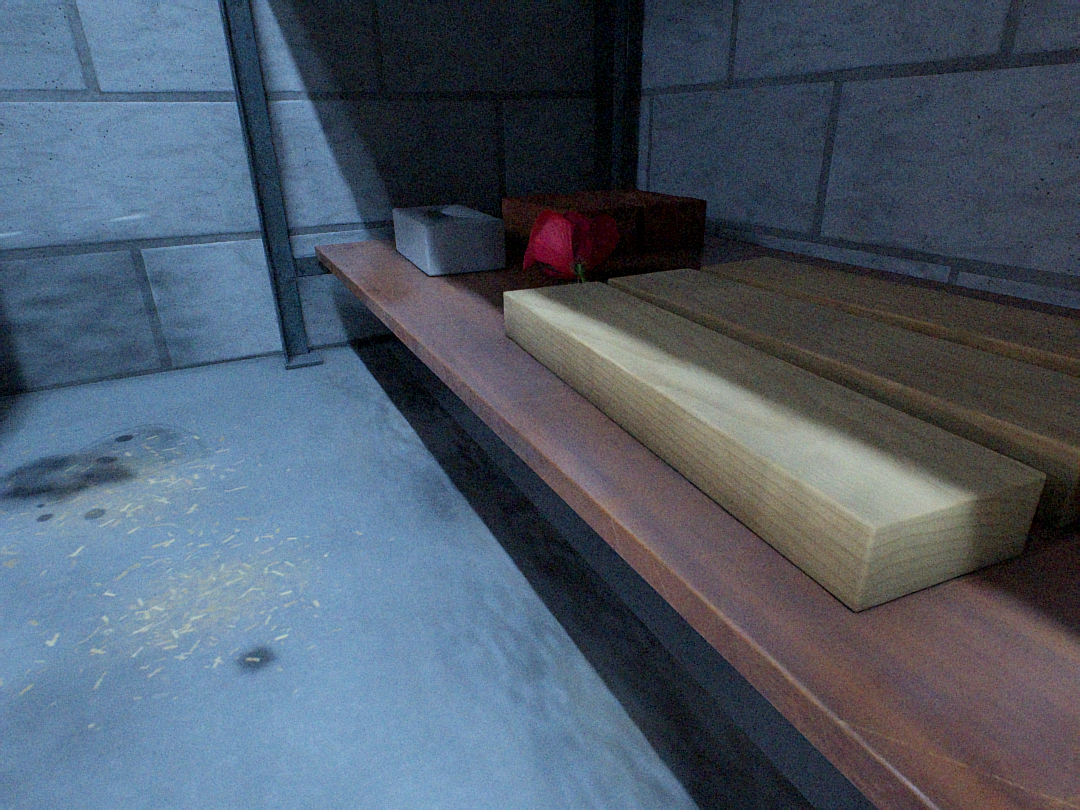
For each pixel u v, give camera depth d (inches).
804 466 10.25
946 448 10.70
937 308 18.42
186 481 28.43
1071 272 25.03
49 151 35.38
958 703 7.89
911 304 18.87
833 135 33.17
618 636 19.28
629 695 17.29
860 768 7.51
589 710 16.88
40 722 16.97
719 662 18.34
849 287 20.91
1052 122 24.64
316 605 20.84
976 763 7.15
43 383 39.03
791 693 8.33
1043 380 13.31
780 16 34.53
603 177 48.63
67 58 34.38
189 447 31.59
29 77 33.99
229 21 35.58
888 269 31.80
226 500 26.98
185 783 15.29
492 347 20.90
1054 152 24.77
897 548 9.10
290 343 42.95
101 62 35.01
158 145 37.40
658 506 12.06
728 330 17.69
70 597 21.54
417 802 14.74
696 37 40.40
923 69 28.55
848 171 32.75
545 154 47.65
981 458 10.36
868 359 14.69
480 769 15.46
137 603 21.19
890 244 31.48
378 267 33.27
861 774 7.51
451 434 32.28
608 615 20.19
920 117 29.03
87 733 16.63
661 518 11.70
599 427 15.24
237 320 42.46
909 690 8.08
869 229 32.32
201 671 18.46
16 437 33.07
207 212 39.61
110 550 23.92
